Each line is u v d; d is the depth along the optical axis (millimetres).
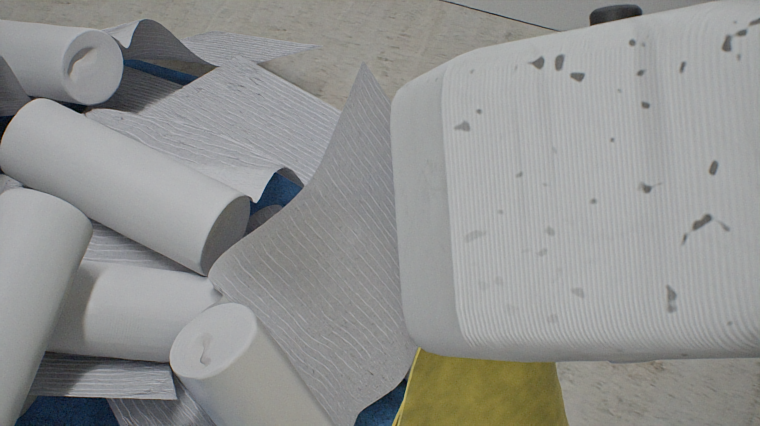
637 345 134
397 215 161
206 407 404
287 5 685
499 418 320
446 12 696
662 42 132
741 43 129
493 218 142
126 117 478
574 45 138
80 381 420
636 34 134
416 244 155
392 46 668
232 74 547
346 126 445
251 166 451
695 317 130
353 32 673
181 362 400
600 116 135
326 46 661
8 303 373
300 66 647
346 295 453
